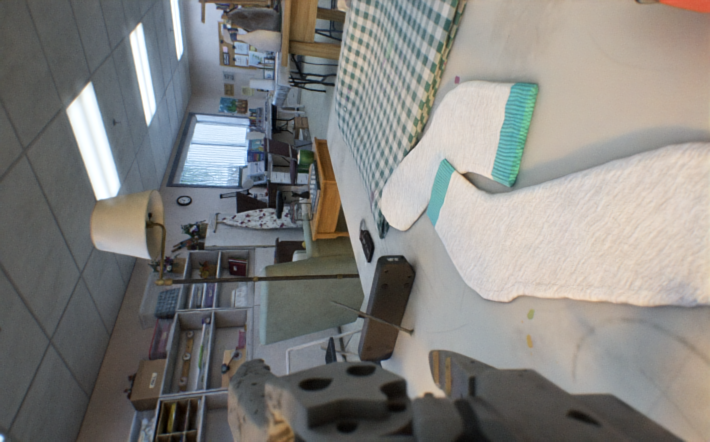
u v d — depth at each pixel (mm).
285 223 4713
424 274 379
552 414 52
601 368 184
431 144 355
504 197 249
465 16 312
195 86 7925
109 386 3378
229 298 4303
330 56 1836
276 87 3769
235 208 5502
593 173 184
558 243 204
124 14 3930
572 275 194
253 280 1752
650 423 63
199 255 4381
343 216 2483
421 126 388
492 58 275
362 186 606
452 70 331
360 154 565
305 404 55
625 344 173
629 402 170
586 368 193
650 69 164
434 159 349
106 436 3090
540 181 226
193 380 3544
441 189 328
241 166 6271
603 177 178
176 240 4822
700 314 144
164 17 5591
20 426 2293
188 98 7631
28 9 2297
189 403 3127
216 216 4712
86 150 3120
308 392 59
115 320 3833
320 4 5615
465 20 312
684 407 149
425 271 377
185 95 7303
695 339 145
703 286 138
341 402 57
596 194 181
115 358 3572
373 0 513
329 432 53
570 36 206
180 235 4900
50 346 2616
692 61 148
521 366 239
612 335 179
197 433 2958
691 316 147
